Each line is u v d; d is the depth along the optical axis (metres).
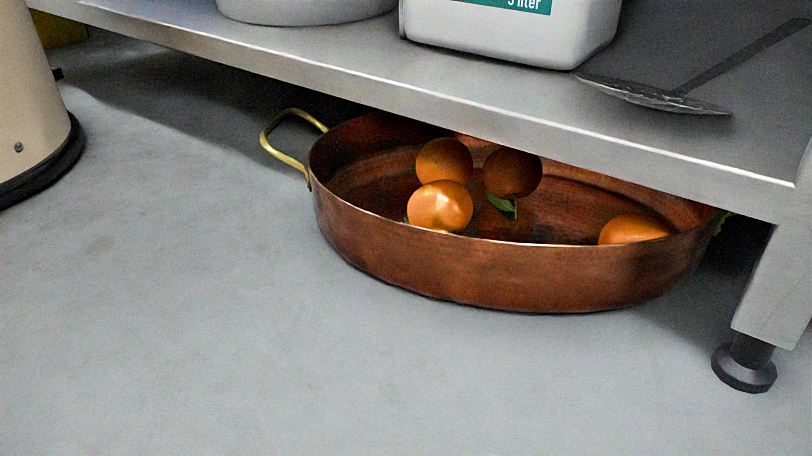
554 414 0.399
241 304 0.497
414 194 0.540
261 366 0.437
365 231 0.487
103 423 0.395
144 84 0.958
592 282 0.454
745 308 0.384
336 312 0.487
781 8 0.682
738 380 0.411
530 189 0.597
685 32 0.598
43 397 0.414
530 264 0.444
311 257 0.553
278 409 0.404
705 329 0.468
